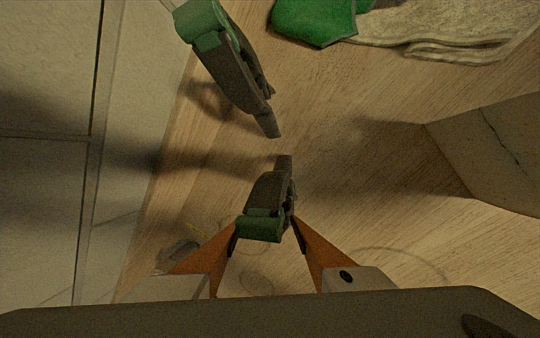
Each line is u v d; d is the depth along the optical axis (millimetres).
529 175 91
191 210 287
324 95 168
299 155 190
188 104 154
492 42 108
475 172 121
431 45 122
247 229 58
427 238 155
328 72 163
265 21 171
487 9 108
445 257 152
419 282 164
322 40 149
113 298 311
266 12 164
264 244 235
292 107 184
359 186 171
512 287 137
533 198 96
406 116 145
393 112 148
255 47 184
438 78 132
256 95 90
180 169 212
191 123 174
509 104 82
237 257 263
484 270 142
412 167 150
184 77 142
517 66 115
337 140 171
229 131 224
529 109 76
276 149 201
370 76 150
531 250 129
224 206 254
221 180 246
